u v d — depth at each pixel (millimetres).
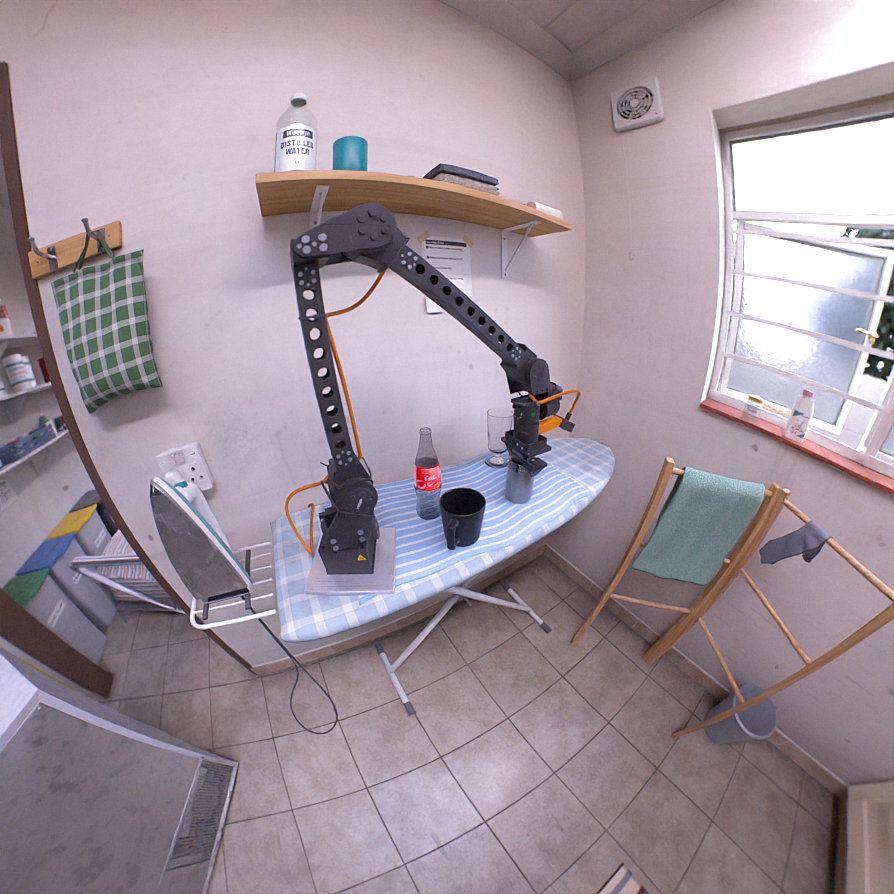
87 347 247
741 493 467
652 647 823
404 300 643
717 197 364
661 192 503
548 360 973
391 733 713
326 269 523
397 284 617
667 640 748
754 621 486
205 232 349
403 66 311
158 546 513
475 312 419
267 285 474
